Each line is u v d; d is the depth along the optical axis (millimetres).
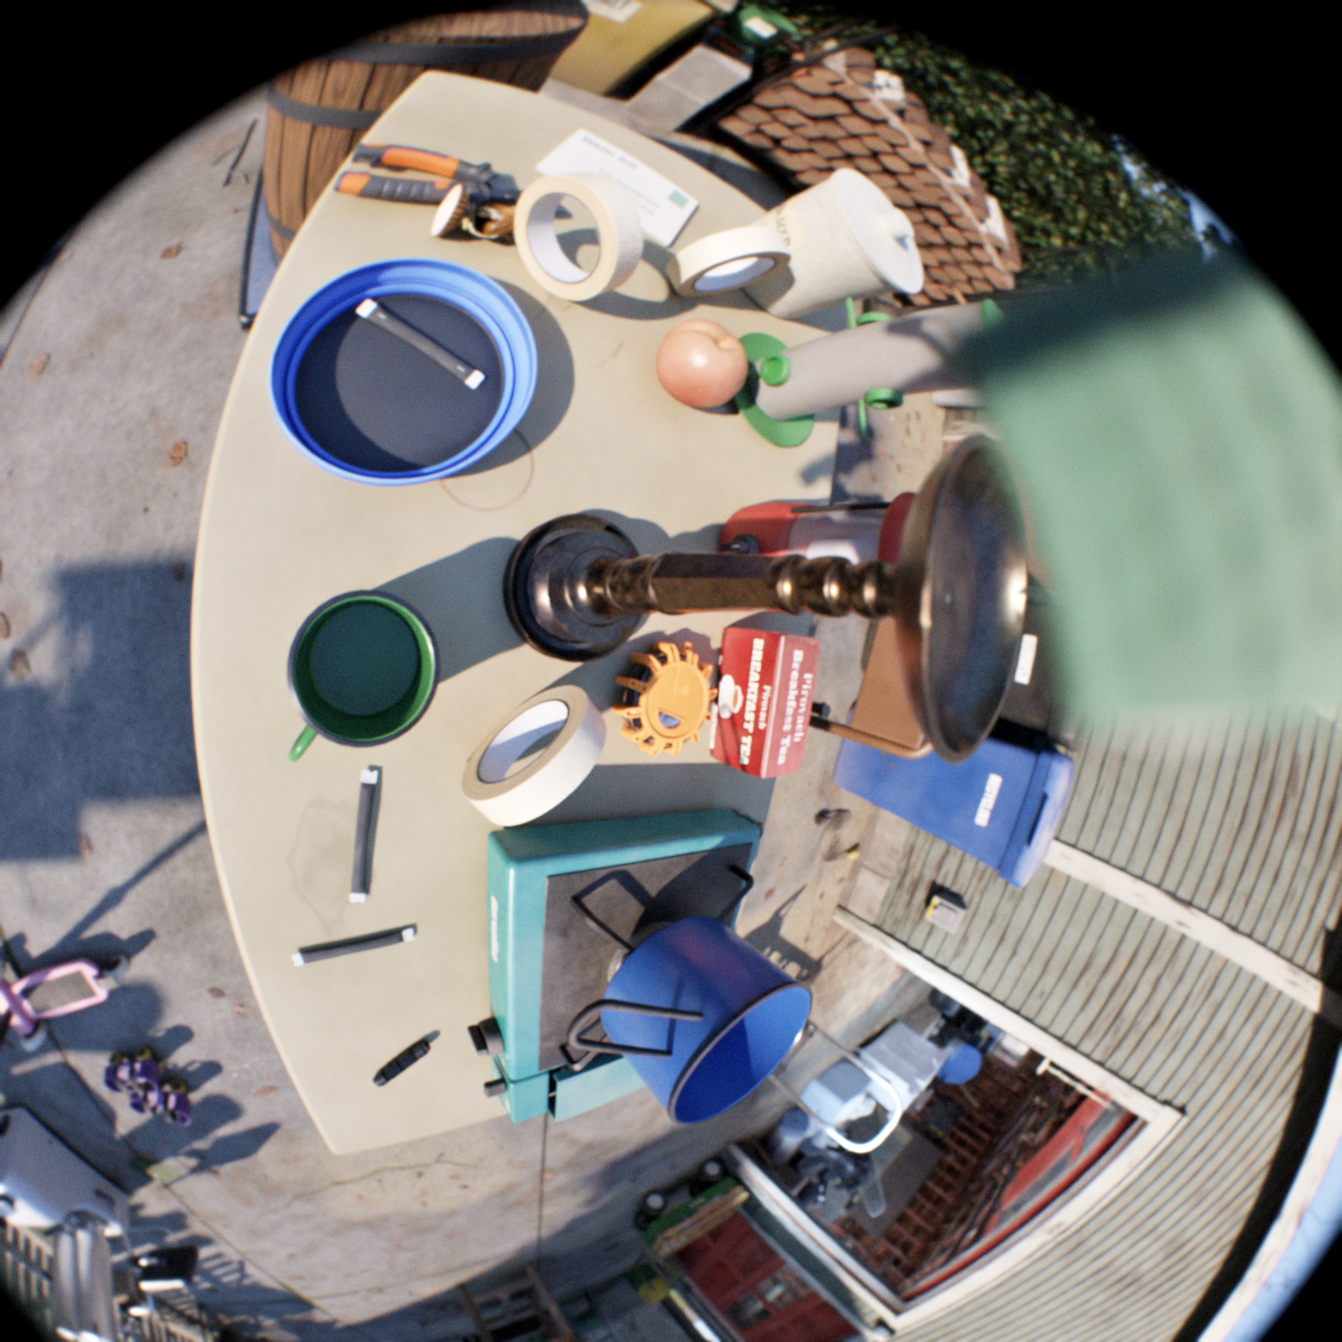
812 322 346
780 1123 3732
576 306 237
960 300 828
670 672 388
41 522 259
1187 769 1028
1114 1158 1042
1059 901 1520
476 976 421
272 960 294
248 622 218
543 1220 2172
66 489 276
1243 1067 623
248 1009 880
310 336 150
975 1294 1320
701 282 257
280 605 228
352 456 213
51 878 470
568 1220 2356
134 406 304
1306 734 522
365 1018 362
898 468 1560
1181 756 1051
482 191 132
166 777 642
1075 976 1420
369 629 267
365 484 226
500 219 154
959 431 1591
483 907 400
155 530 466
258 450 175
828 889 2374
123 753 562
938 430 1652
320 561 233
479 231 160
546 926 351
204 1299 812
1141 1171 890
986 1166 5259
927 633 92
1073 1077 3980
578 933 373
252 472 180
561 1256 2640
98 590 423
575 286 205
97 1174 494
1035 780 1191
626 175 170
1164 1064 972
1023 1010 1605
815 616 899
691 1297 3641
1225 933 837
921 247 755
